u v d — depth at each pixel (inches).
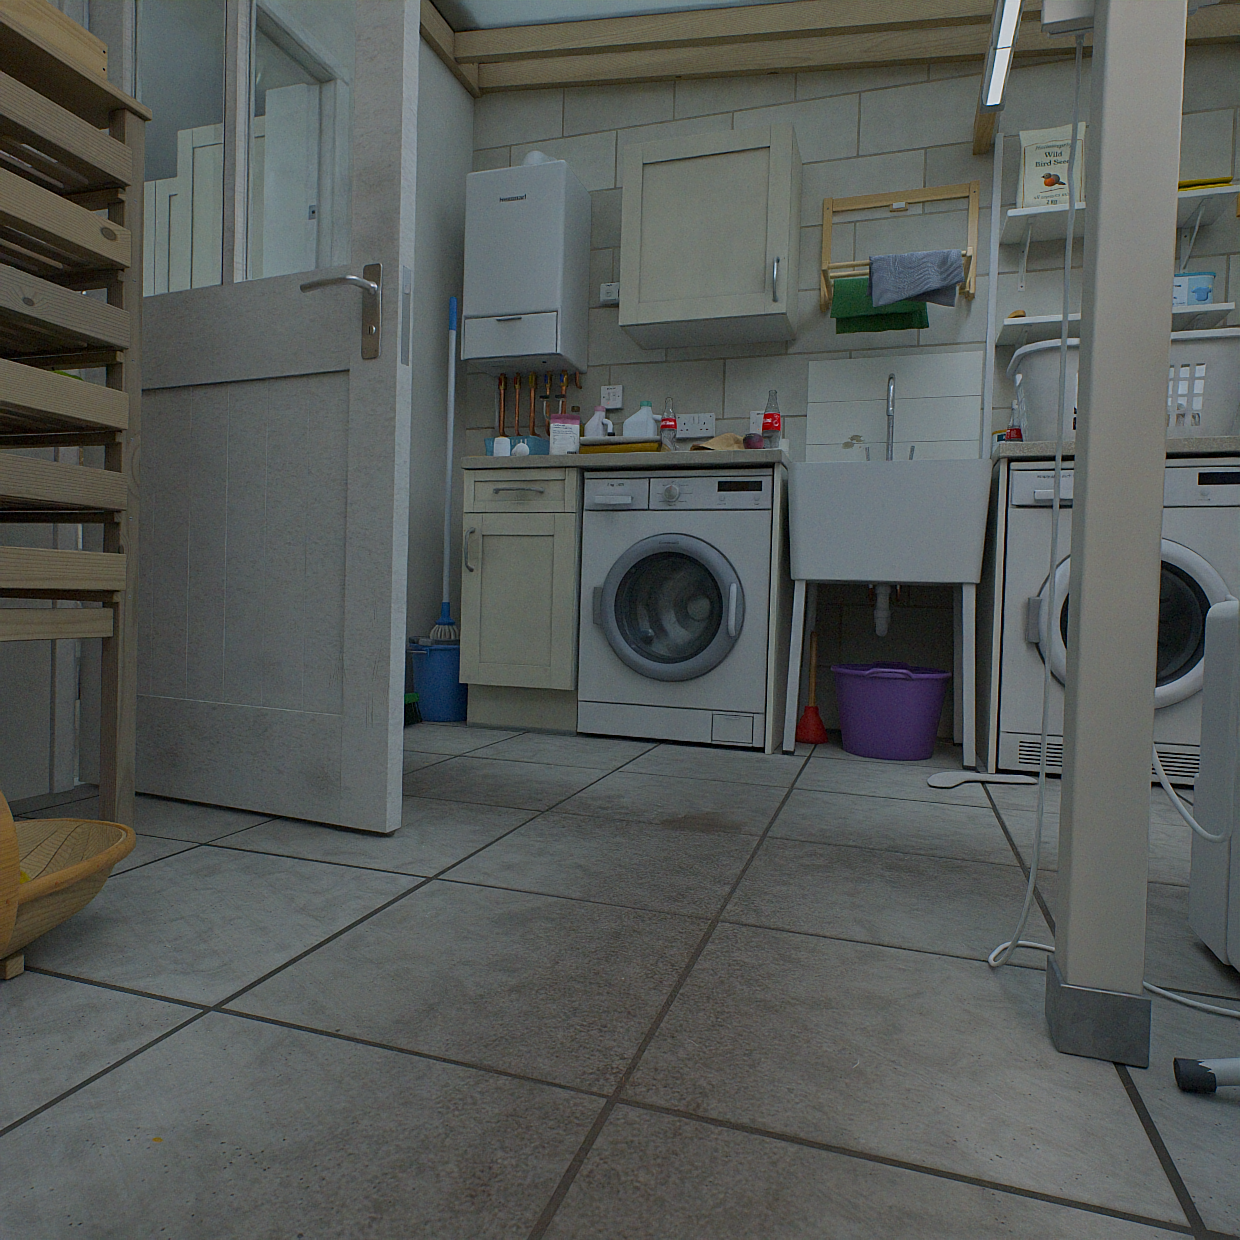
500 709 112.35
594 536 106.24
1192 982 41.51
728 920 47.21
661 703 103.77
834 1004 38.00
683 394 125.97
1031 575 90.00
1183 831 69.83
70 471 52.47
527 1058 32.81
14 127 49.50
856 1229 24.46
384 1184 25.68
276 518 65.06
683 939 44.40
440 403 129.57
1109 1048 33.85
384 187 60.37
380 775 60.98
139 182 57.38
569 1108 29.53
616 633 103.63
